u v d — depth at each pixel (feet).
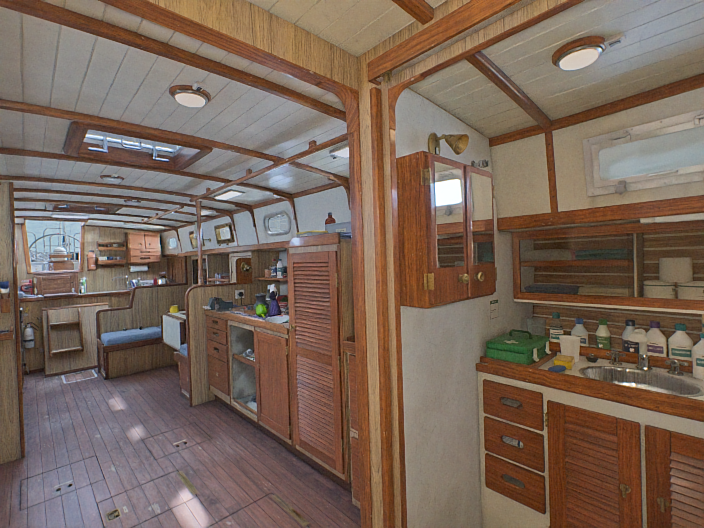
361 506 3.658
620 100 4.188
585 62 3.362
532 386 4.541
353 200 3.598
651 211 4.155
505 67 3.667
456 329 4.710
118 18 2.848
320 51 3.181
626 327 5.087
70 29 2.947
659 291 4.808
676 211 3.977
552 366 4.565
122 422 9.667
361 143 3.497
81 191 9.337
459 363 4.751
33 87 3.857
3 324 7.850
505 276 5.794
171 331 13.283
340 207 8.246
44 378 13.751
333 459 6.438
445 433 4.491
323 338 6.558
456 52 2.710
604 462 3.969
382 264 3.252
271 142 5.860
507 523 4.841
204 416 9.879
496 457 4.900
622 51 3.363
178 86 3.945
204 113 4.728
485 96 4.259
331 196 8.401
